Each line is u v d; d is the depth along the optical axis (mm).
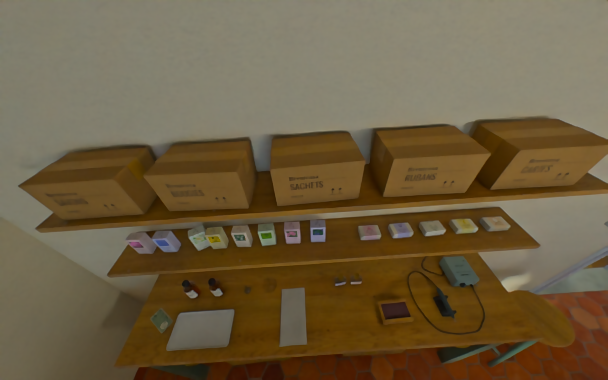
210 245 908
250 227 976
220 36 503
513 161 565
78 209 609
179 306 1113
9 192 800
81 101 589
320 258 835
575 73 598
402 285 1132
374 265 1228
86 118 622
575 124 710
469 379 1464
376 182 686
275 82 578
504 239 854
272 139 659
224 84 576
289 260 836
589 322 1677
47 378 1002
